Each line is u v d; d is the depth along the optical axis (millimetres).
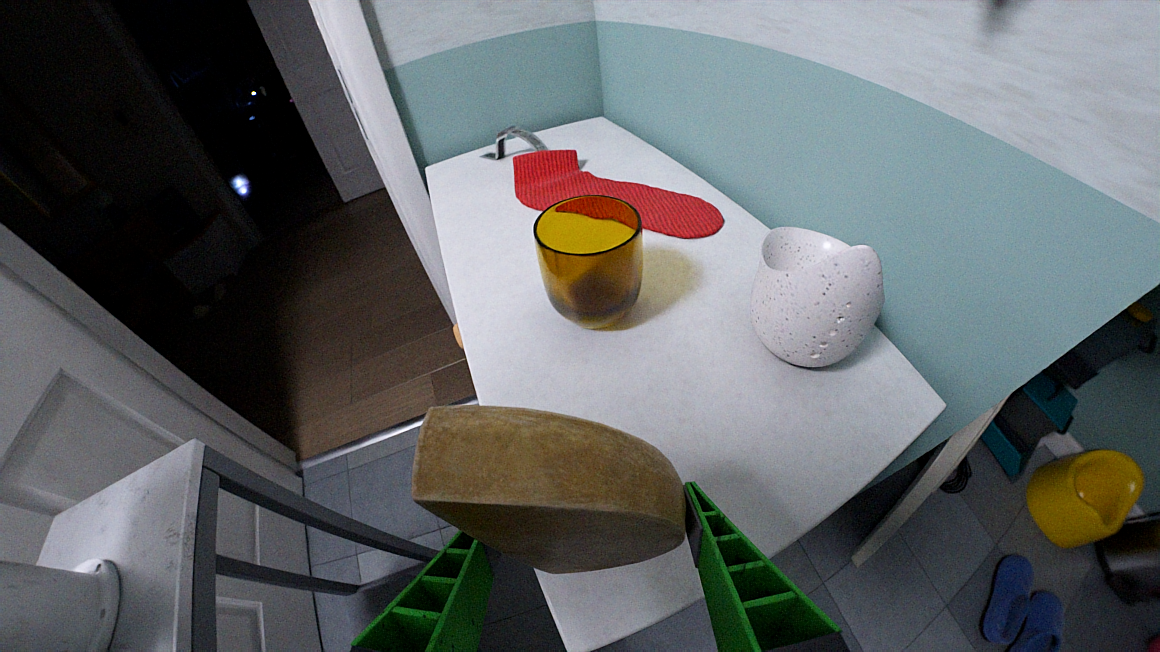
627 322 302
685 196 405
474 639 91
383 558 921
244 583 619
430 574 97
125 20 1627
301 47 1539
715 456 224
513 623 794
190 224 1786
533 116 600
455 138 578
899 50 156
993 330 168
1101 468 536
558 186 443
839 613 672
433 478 82
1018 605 499
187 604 171
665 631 741
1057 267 117
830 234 299
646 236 369
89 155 1257
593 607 177
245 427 938
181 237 1782
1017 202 129
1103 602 430
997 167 133
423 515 1002
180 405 657
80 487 342
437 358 1374
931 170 177
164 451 562
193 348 1693
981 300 172
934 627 570
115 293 1708
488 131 591
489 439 88
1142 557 388
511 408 97
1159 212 67
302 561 876
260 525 781
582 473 88
